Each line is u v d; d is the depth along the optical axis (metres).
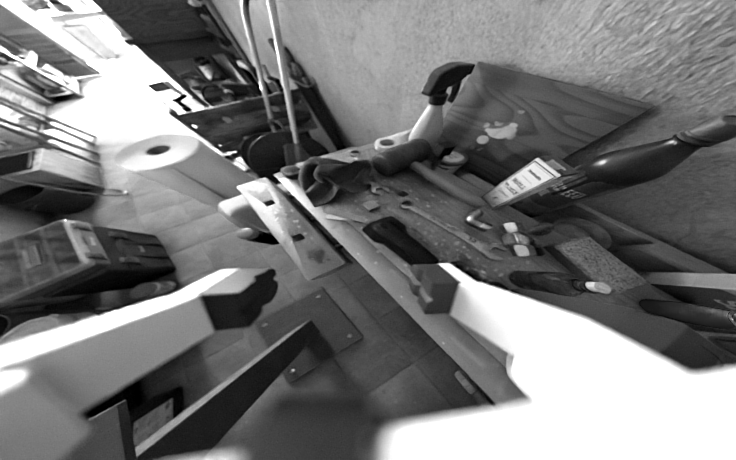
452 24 0.292
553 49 0.236
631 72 0.208
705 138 0.155
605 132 0.246
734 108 0.182
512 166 0.356
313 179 0.339
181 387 0.775
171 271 1.050
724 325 0.176
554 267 0.264
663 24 0.175
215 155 0.527
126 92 2.470
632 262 0.296
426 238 0.293
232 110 0.765
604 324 0.112
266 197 0.346
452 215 0.317
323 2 0.435
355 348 0.848
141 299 0.980
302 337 0.746
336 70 0.594
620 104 0.224
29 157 1.232
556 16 0.216
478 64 0.298
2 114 1.960
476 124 0.356
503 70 0.281
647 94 0.212
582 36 0.212
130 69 2.967
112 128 1.959
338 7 0.416
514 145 0.332
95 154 1.687
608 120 0.238
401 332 0.881
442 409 0.732
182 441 0.300
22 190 1.198
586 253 0.247
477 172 0.418
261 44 0.856
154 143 0.486
